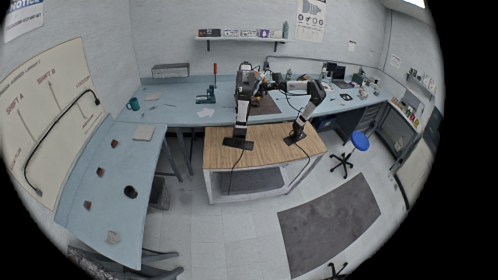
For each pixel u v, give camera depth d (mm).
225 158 763
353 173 1096
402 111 770
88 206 304
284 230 774
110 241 193
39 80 255
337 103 1136
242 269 450
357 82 1492
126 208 396
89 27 615
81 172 455
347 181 1034
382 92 1309
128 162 638
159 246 630
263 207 1060
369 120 1363
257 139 887
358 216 516
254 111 1089
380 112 1545
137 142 783
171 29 1267
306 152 745
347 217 601
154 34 1272
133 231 302
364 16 1139
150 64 1427
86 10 538
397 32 846
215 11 1212
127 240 248
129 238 262
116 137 794
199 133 1965
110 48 906
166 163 1564
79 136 526
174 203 1105
